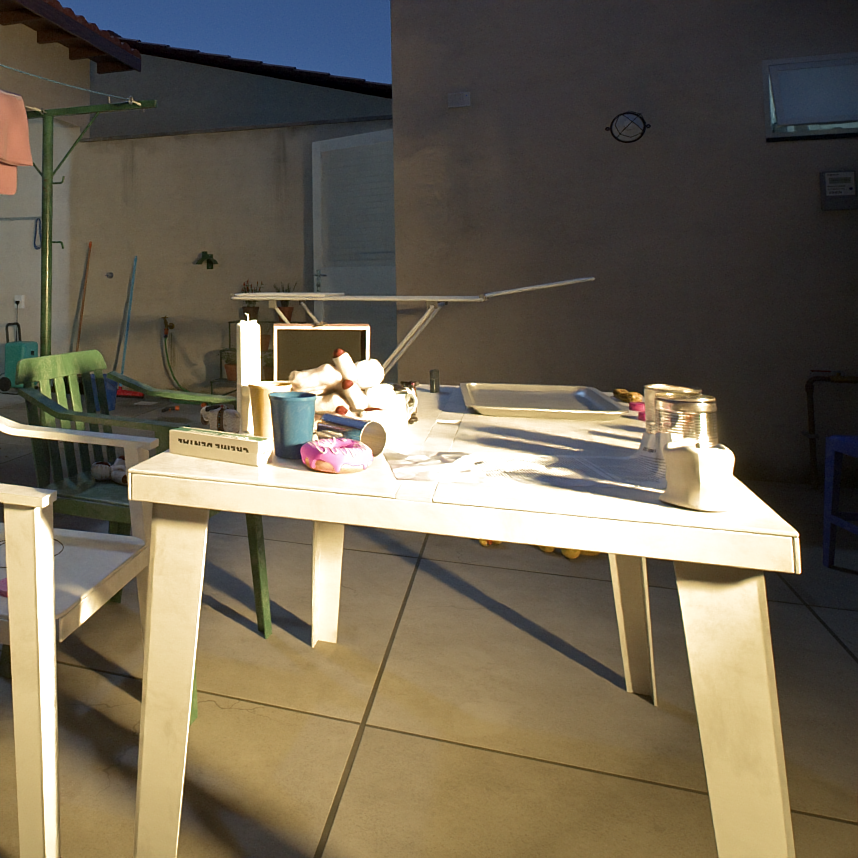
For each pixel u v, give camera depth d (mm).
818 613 2408
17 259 7858
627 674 1951
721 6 4205
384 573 2748
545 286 3158
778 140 4058
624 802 1534
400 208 4748
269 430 1390
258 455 1205
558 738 1751
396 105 4798
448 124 4679
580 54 4442
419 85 4756
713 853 1396
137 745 1725
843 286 3929
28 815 1223
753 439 4022
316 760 1671
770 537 893
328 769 1640
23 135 3370
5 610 1321
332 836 1441
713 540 913
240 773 1626
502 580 2682
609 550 951
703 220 4168
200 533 1169
